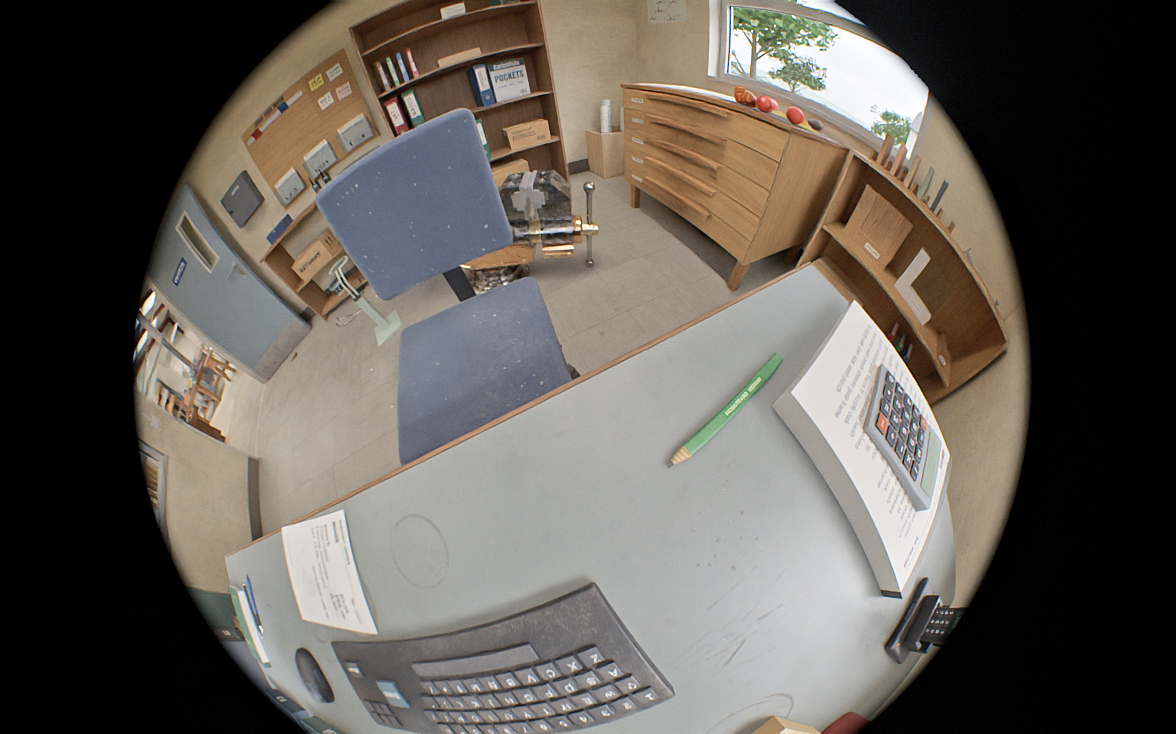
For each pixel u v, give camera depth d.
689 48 0.721
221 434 1.251
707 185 0.901
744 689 0.087
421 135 0.316
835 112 0.424
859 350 0.181
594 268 1.340
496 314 0.656
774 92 0.590
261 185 0.513
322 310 1.500
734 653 0.112
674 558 0.164
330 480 0.941
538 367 0.573
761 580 0.141
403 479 0.210
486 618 0.150
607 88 1.317
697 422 0.210
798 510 0.161
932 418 0.124
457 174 0.419
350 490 0.915
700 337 0.245
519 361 0.584
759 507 0.170
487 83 0.866
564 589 0.161
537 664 0.118
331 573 0.157
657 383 0.229
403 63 0.511
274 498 0.879
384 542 0.181
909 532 0.086
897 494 0.110
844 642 0.074
